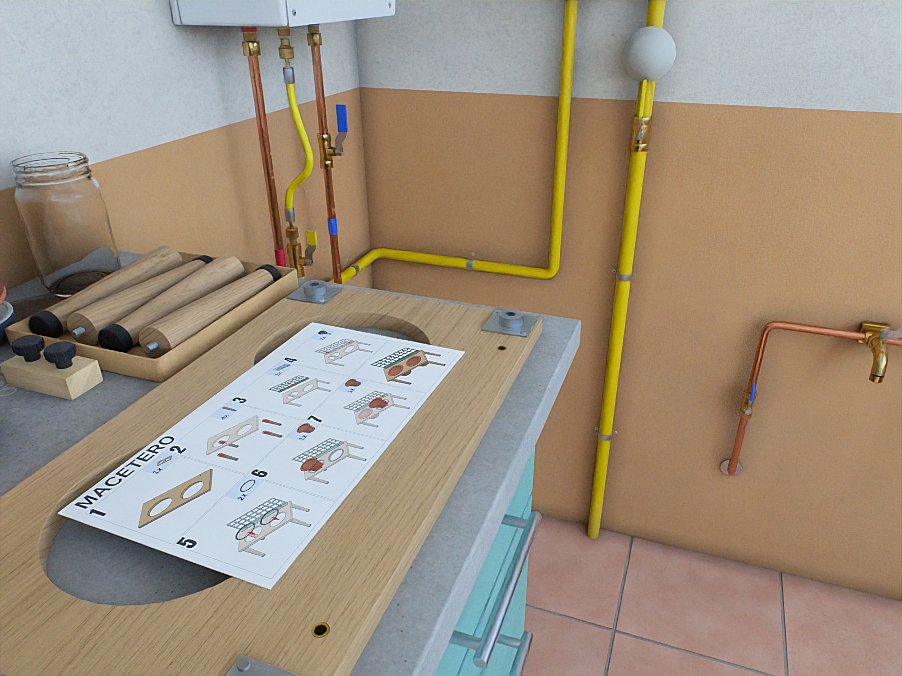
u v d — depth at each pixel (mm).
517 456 471
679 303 1338
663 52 1084
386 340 585
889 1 1015
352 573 357
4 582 353
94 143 804
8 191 714
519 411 518
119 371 567
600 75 1201
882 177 1121
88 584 372
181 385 523
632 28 1151
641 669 1324
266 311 639
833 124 1111
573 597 1479
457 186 1391
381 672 323
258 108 982
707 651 1358
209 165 995
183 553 369
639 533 1629
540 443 1611
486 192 1374
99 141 810
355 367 545
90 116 793
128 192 863
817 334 1272
